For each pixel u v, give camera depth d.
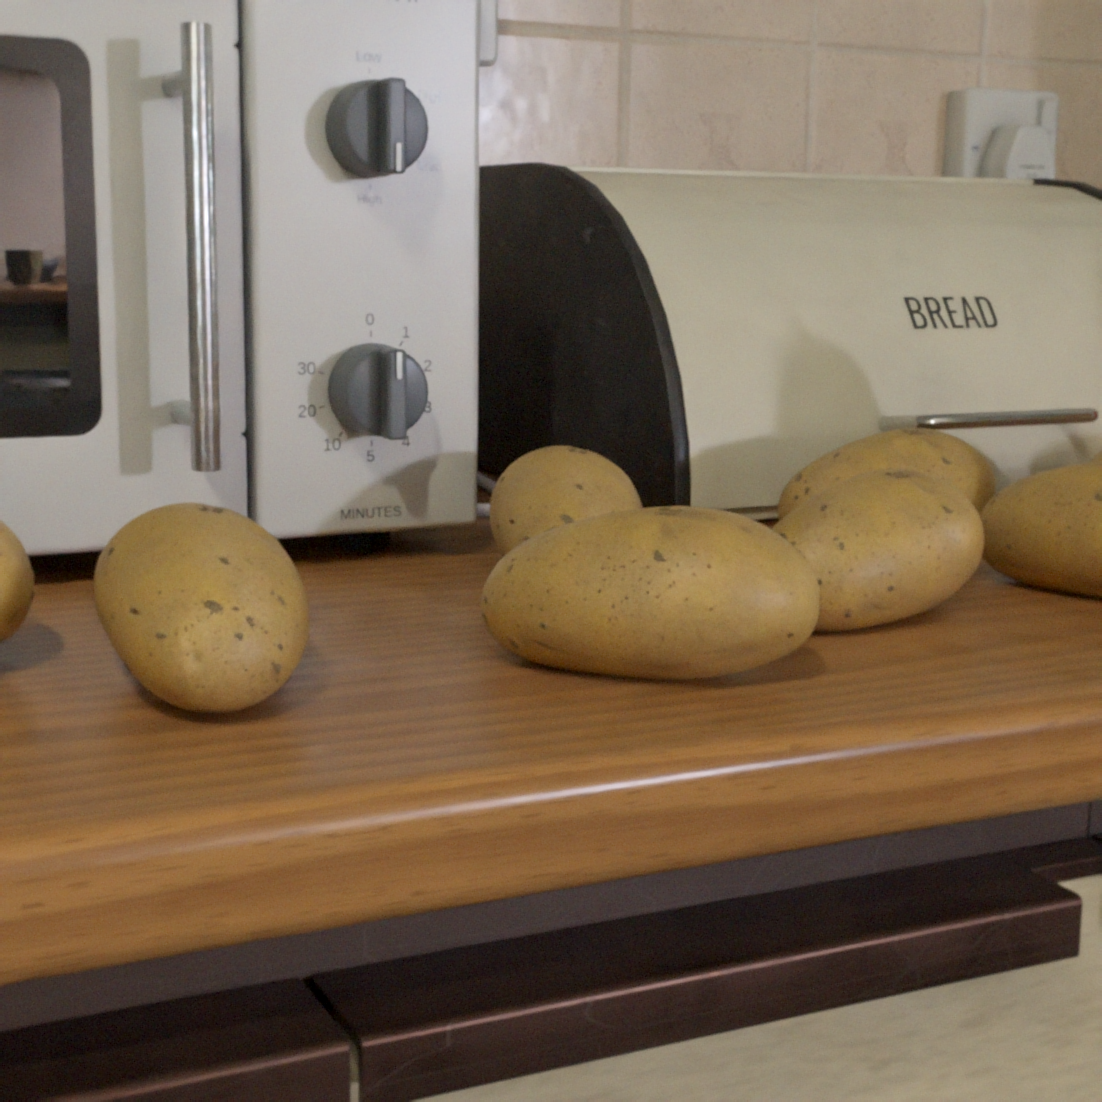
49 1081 0.442
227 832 0.443
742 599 0.547
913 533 0.639
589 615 0.556
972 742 0.546
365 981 0.502
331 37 0.721
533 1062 0.492
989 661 0.608
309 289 0.734
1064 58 1.319
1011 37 1.295
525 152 1.139
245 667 0.508
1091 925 0.616
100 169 0.689
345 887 0.458
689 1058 0.548
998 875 0.593
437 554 0.795
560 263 0.954
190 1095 0.448
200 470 0.683
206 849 0.440
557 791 0.483
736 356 0.885
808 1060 0.570
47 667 0.582
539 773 0.483
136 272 0.701
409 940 0.519
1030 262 1.001
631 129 1.170
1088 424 0.976
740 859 0.522
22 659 0.592
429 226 0.753
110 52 0.683
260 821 0.447
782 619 0.552
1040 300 0.986
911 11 1.253
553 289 0.964
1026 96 1.278
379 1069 0.471
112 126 0.688
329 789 0.460
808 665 0.598
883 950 0.542
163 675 0.508
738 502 0.879
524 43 1.127
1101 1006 0.625
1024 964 0.569
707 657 0.555
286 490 0.744
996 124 1.270
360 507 0.760
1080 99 1.333
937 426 0.887
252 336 0.729
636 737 0.510
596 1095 0.535
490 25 1.079
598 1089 0.535
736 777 0.508
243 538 0.540
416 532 0.853
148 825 0.436
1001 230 1.015
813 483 0.790
